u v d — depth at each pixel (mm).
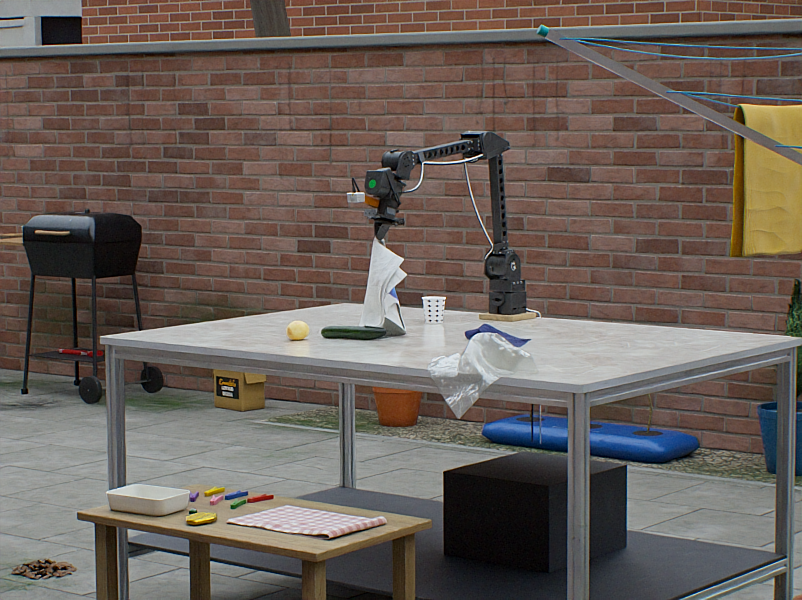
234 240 10206
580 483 4802
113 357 5816
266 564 5596
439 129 9333
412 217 9481
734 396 8504
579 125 8855
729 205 8434
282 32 12552
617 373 4937
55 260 10221
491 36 9063
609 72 8732
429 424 9329
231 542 4607
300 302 9971
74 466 8387
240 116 10101
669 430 8521
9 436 9145
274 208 10018
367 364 5184
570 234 8942
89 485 7972
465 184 9271
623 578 5385
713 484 7831
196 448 8768
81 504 7604
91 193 10823
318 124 9784
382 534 4634
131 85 10557
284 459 8482
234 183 10169
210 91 10209
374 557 5664
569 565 4846
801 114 5001
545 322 6044
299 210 9917
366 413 9672
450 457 8487
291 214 9952
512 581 5367
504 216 6084
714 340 5561
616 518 5700
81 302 10958
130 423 9464
